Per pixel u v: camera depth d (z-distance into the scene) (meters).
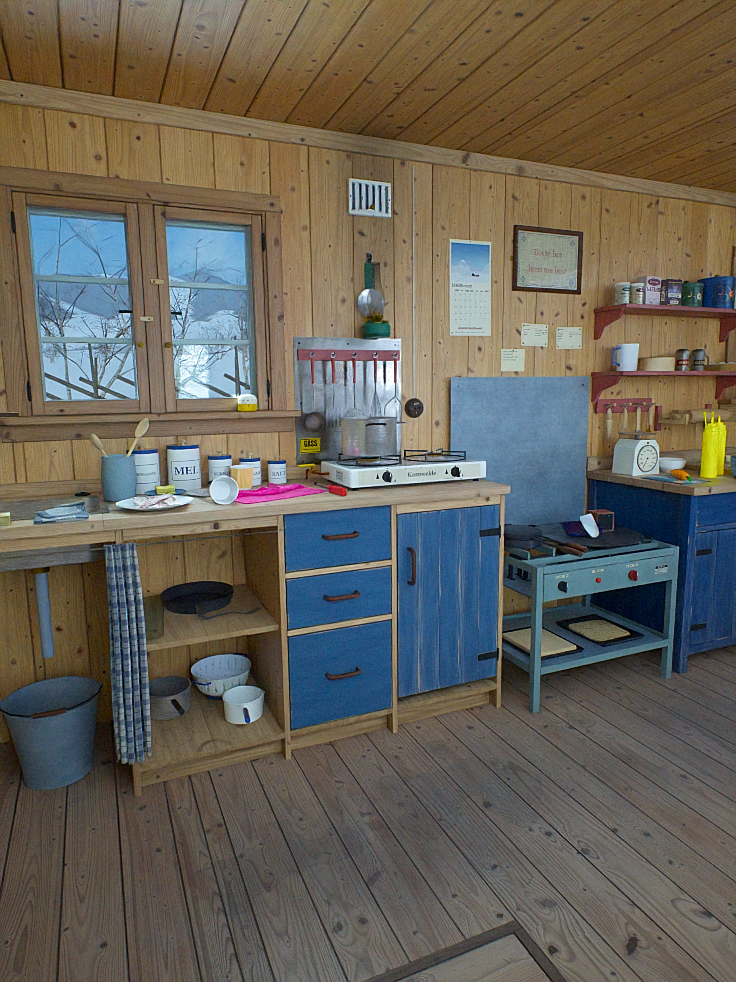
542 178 2.821
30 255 2.112
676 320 3.270
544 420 2.989
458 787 1.986
